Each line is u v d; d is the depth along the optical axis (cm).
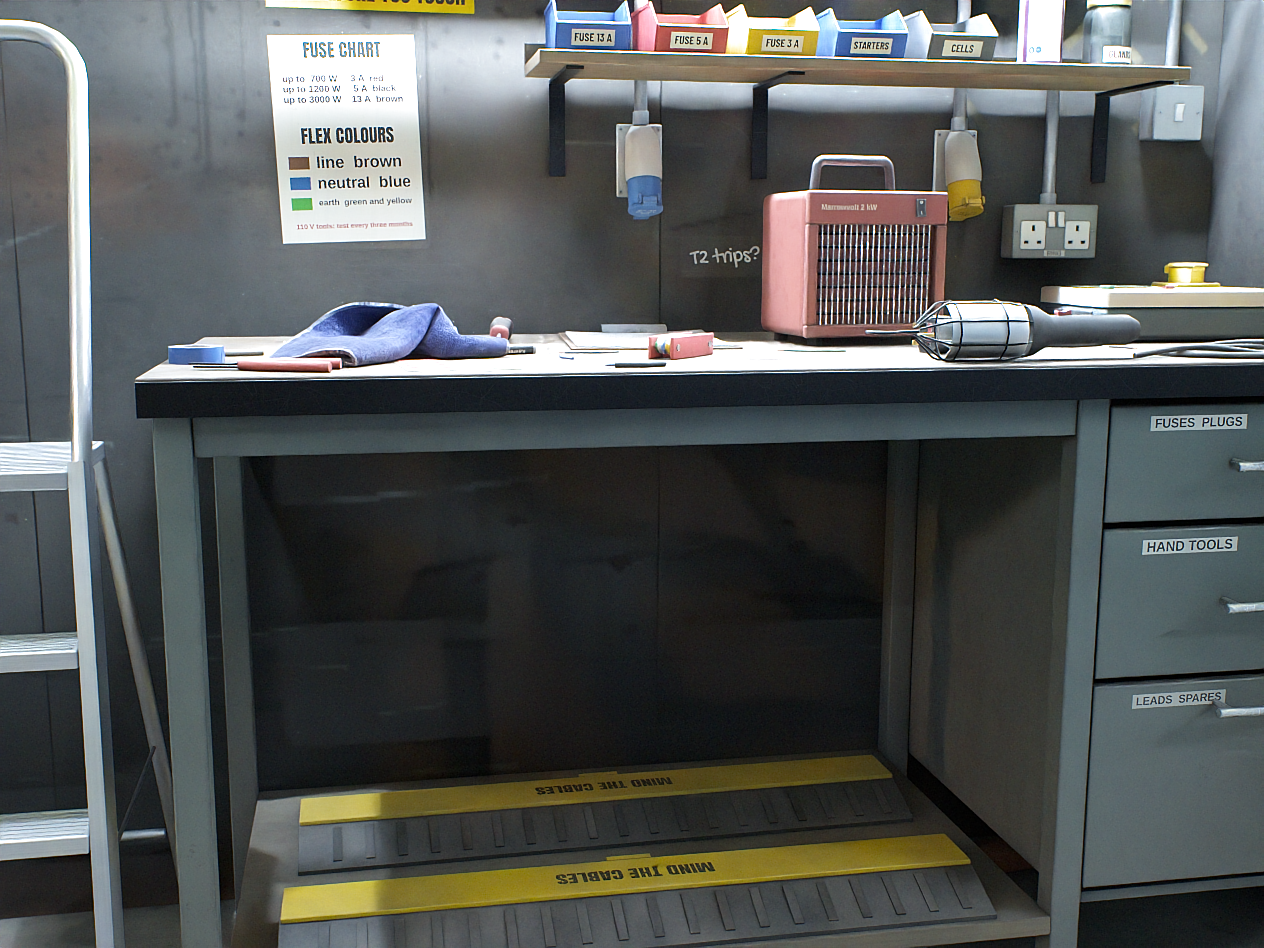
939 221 192.6
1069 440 170.8
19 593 208.9
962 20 219.1
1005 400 162.5
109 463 208.2
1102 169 229.6
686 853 197.7
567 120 212.5
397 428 153.3
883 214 189.9
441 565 220.4
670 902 176.4
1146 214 233.3
